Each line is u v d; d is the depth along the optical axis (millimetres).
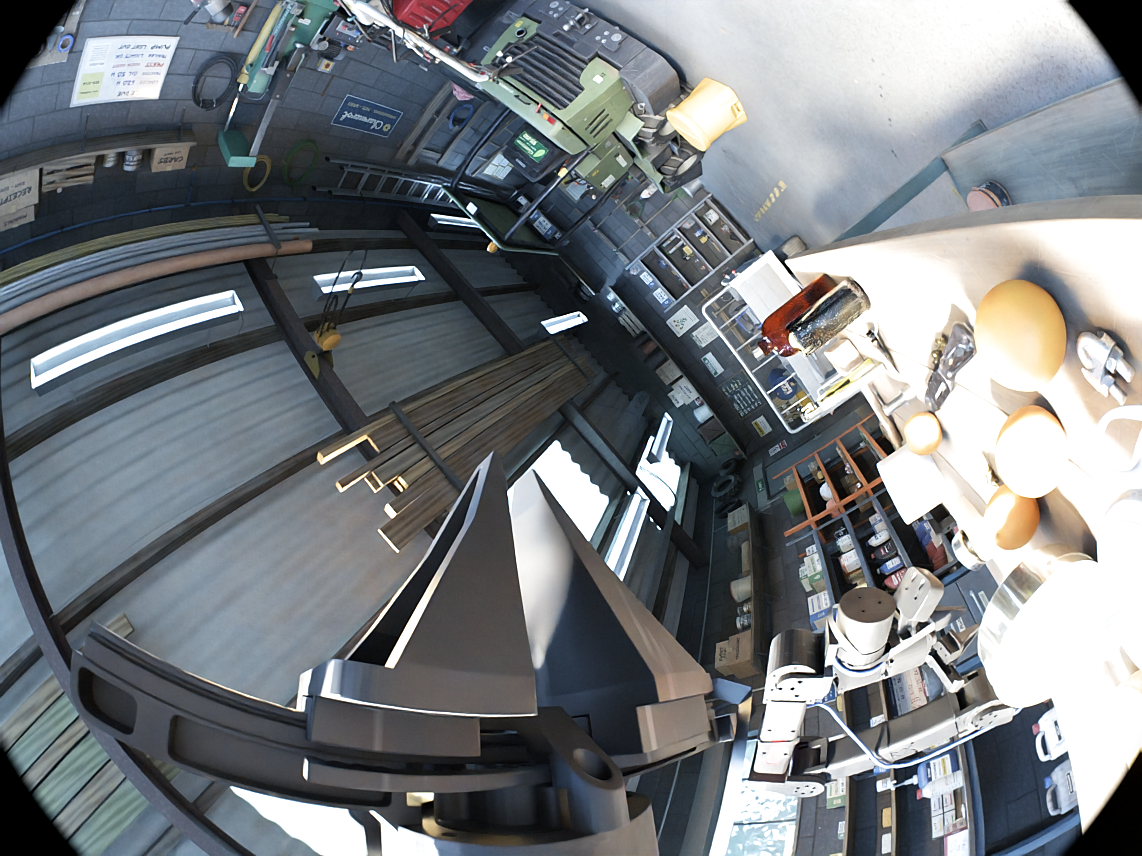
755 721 2078
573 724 57
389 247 3974
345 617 1745
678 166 2915
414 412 2136
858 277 397
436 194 4329
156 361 1396
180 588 1076
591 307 6224
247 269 2136
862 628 233
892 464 558
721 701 2505
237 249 1664
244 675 1097
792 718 282
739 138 1991
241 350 1973
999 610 125
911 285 263
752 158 2124
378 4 501
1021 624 97
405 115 2699
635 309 5966
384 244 3845
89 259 673
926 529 1886
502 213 3321
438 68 2360
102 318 1053
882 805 777
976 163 310
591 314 6276
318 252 3051
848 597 274
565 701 74
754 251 4793
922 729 198
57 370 541
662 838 1515
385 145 2902
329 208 3097
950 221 154
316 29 977
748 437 6083
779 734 294
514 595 61
